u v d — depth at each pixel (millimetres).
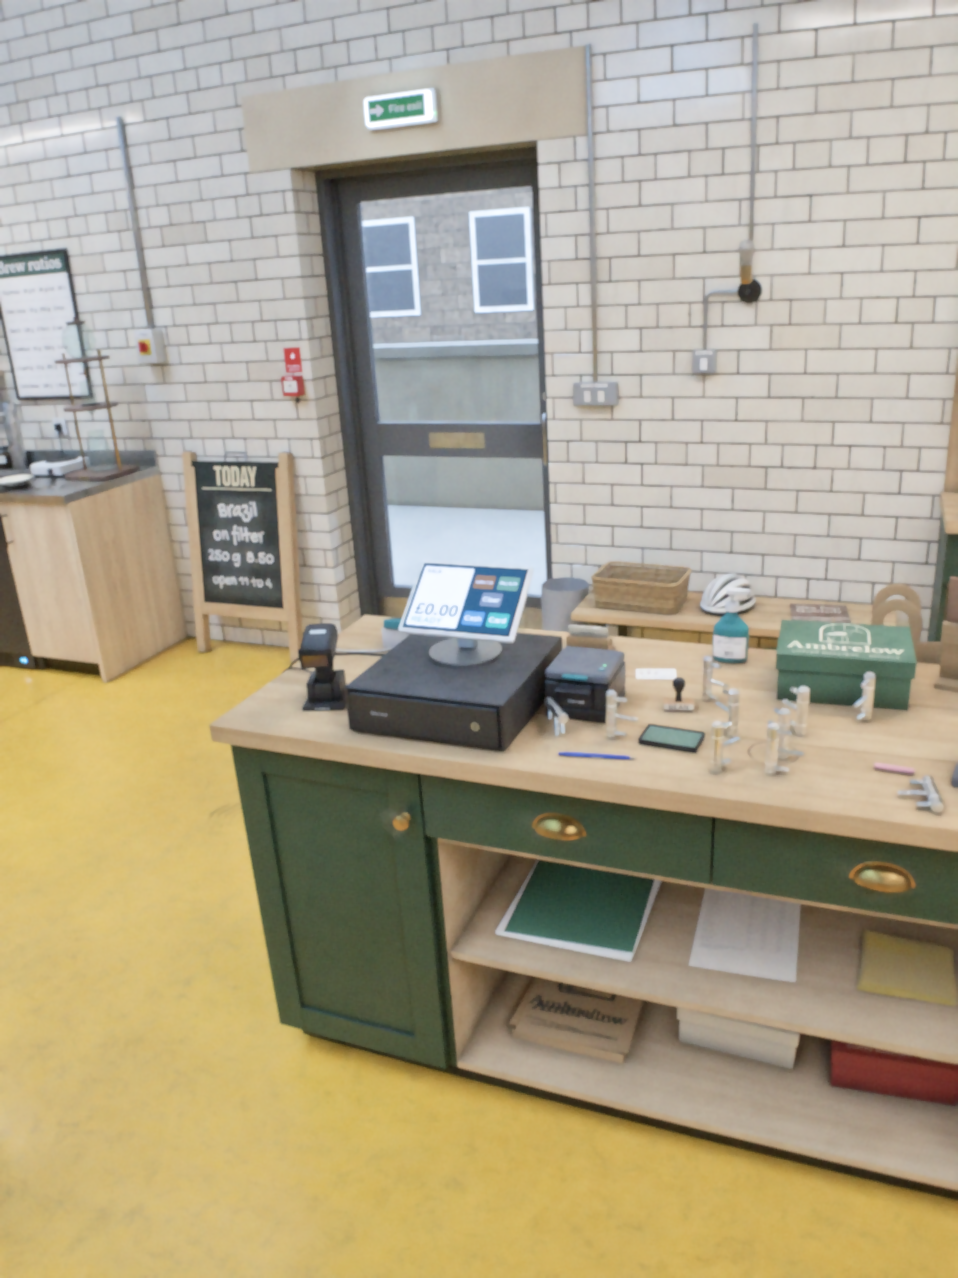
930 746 1716
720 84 3294
